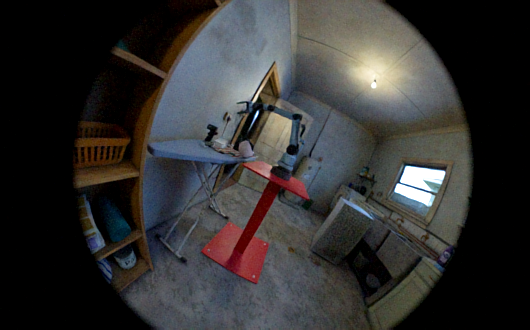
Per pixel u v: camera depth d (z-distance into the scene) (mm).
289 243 1441
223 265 763
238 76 896
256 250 1093
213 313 378
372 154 2720
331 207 2841
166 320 191
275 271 930
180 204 986
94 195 191
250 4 397
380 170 2203
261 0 412
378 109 1680
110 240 177
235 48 643
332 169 2951
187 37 193
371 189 2270
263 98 3004
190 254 701
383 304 435
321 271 1098
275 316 492
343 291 831
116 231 200
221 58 612
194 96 628
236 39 584
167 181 731
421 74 526
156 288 320
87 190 154
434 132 916
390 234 931
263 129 2323
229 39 540
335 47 1040
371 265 1239
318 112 2840
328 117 2815
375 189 2136
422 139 1187
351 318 487
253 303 554
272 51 1060
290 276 922
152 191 608
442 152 749
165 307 256
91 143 100
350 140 2790
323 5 522
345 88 1768
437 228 557
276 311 535
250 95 1276
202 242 875
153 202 639
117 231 206
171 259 563
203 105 749
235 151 1032
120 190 331
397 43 465
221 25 409
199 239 886
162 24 167
